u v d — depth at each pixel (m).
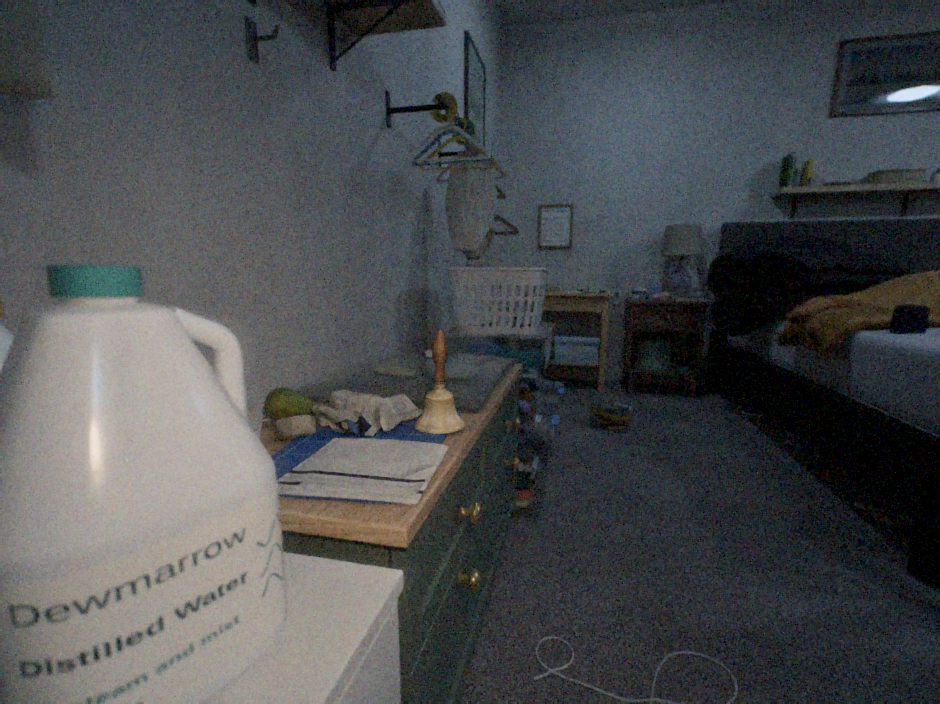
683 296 3.013
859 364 1.590
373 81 1.340
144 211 0.665
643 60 3.005
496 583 1.167
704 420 2.503
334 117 1.146
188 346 0.277
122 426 0.237
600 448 2.088
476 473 0.835
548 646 0.969
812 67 2.810
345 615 0.339
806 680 0.891
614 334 3.359
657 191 3.126
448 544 0.667
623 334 3.345
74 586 0.215
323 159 1.107
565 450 2.061
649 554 1.292
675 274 2.996
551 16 3.013
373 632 0.336
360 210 1.300
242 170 0.850
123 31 0.623
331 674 0.289
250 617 0.288
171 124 0.701
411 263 1.704
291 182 0.992
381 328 1.475
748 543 1.348
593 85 3.097
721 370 2.885
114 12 0.611
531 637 0.993
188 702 0.261
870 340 1.550
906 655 0.951
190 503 0.251
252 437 0.300
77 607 0.217
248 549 0.283
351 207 1.250
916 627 1.027
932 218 2.736
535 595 1.124
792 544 1.344
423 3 1.079
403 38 1.536
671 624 1.032
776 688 0.873
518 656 0.943
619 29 3.003
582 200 3.243
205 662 0.266
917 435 1.210
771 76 2.865
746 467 1.887
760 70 2.872
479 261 1.917
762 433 2.300
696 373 2.910
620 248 3.244
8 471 0.216
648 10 2.939
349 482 0.536
